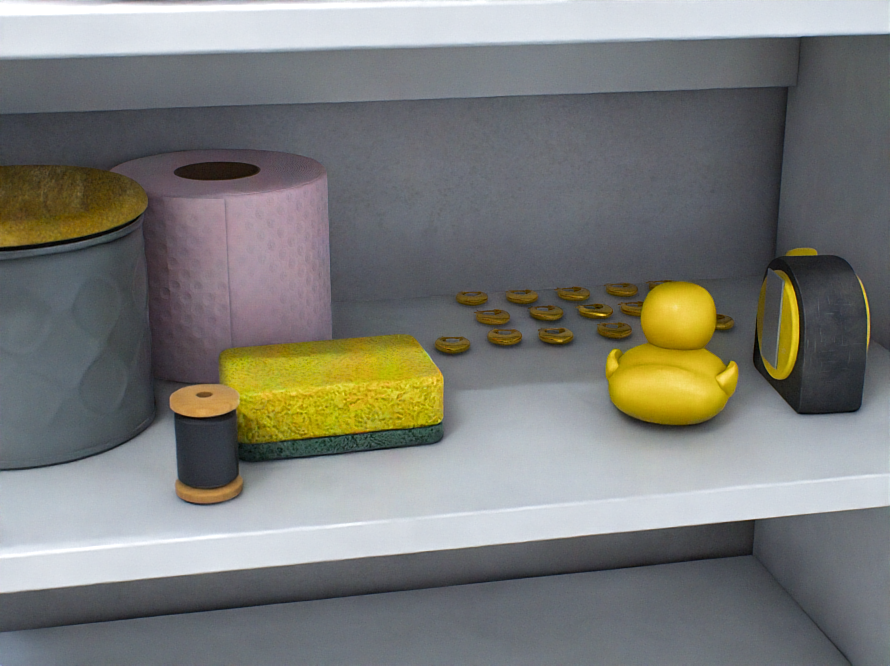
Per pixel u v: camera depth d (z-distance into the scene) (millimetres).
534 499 618
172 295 729
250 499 617
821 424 696
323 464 651
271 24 516
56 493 623
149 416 692
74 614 925
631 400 673
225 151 808
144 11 506
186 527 592
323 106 857
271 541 591
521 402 723
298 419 650
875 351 794
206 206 711
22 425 639
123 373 664
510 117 883
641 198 918
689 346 692
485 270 911
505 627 904
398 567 964
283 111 853
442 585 975
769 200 936
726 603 933
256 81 816
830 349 694
